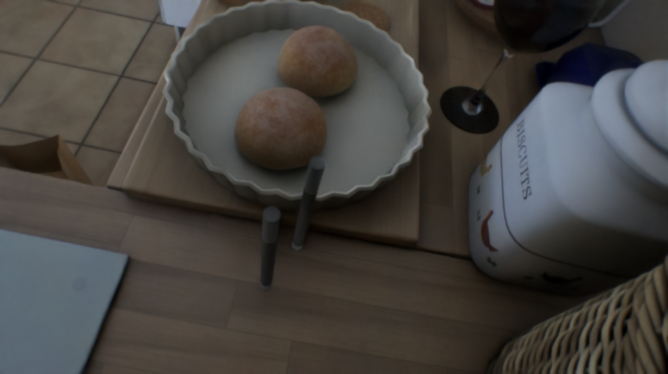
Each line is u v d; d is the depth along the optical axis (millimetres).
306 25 462
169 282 326
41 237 329
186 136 328
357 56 458
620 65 452
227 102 395
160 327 308
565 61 481
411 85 422
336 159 380
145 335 303
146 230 346
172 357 299
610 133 248
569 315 262
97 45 1627
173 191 346
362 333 329
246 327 318
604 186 257
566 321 258
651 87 240
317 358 314
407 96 427
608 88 264
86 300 302
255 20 442
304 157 344
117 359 292
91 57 1590
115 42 1650
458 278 367
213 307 322
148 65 1613
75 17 1690
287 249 356
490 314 354
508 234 318
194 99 391
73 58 1574
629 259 285
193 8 1501
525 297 367
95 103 1480
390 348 326
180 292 324
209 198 348
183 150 369
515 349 307
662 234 255
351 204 367
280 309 329
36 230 331
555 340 247
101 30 1673
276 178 360
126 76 1569
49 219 337
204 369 298
